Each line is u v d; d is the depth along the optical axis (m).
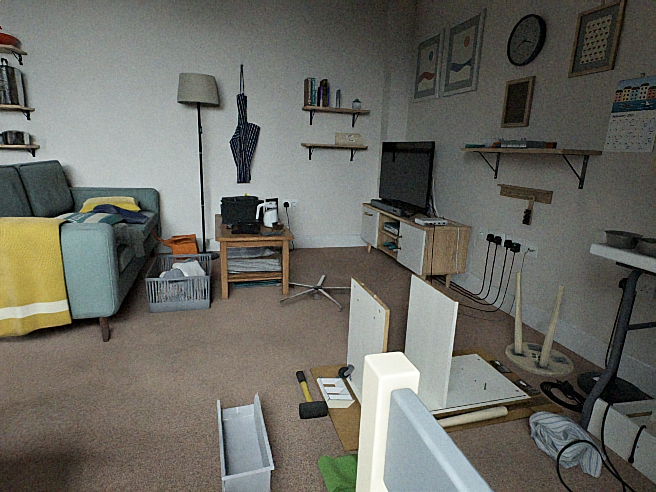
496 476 1.228
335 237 3.990
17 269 1.691
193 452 1.276
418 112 3.535
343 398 1.572
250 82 3.434
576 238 2.019
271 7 3.338
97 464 1.214
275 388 1.630
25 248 1.697
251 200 2.815
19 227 1.676
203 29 3.238
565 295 2.093
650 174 1.666
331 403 1.539
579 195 1.994
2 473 1.168
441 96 3.172
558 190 2.116
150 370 1.724
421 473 0.248
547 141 2.176
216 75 3.347
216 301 2.508
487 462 1.282
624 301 1.266
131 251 2.218
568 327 2.064
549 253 2.186
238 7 3.270
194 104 3.307
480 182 2.737
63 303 1.779
